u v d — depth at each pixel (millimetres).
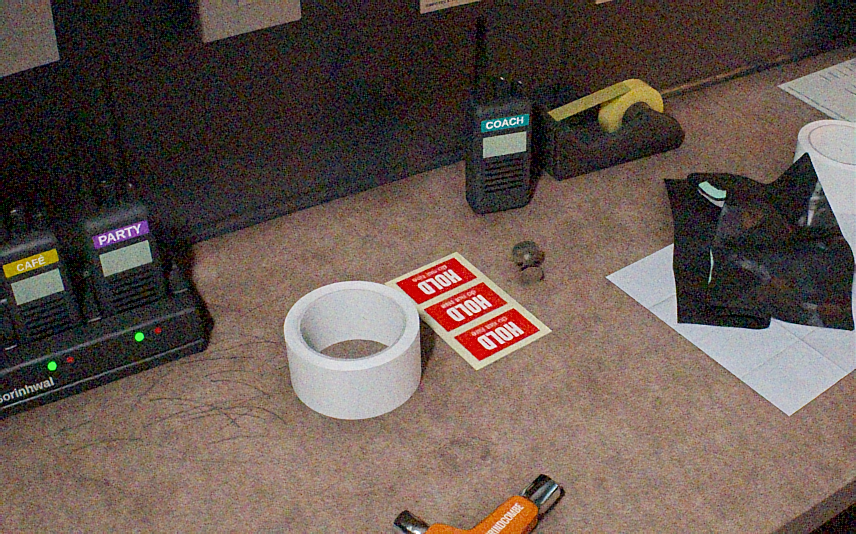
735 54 1201
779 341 826
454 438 727
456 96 999
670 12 1107
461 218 953
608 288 877
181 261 879
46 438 691
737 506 682
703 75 1186
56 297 718
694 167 1044
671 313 851
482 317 837
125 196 730
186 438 707
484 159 922
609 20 1063
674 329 836
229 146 881
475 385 773
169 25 794
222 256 888
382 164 988
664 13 1103
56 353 706
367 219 945
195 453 696
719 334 831
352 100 933
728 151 1073
